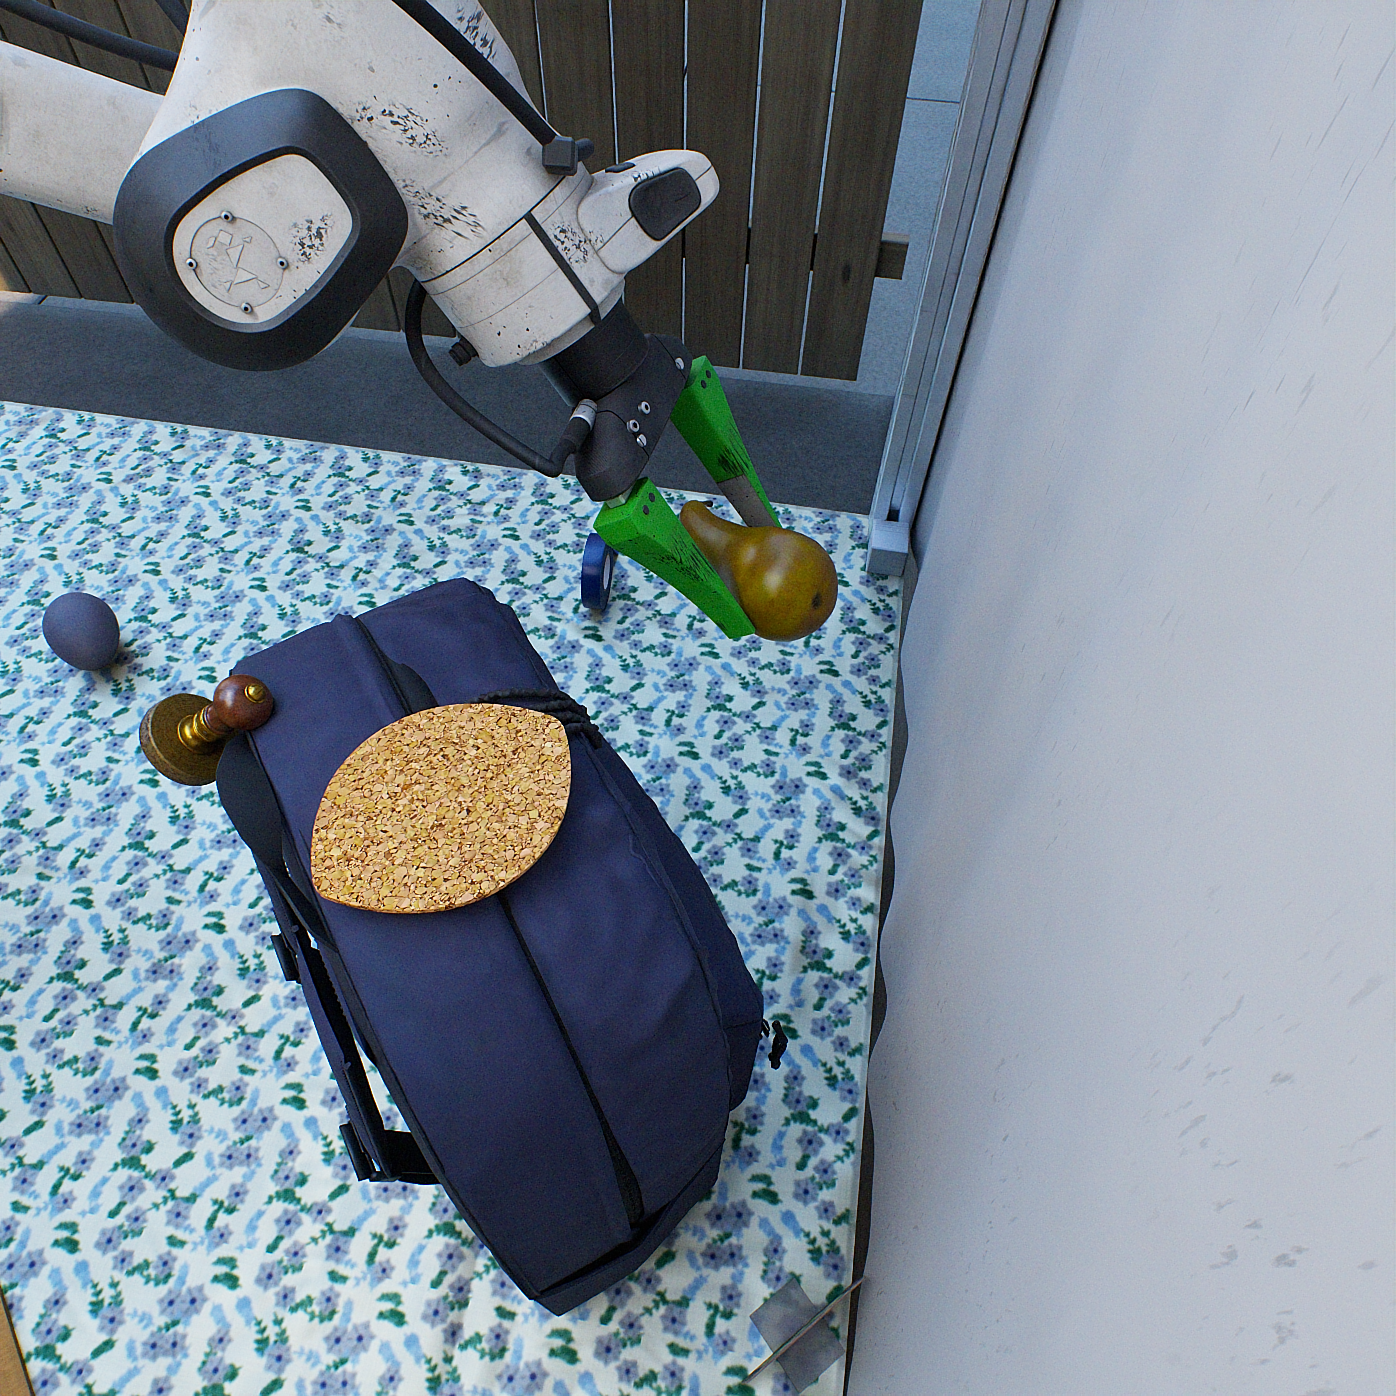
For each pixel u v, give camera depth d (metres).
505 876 0.363
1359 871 0.182
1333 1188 0.170
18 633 0.932
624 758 0.862
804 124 1.991
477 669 0.440
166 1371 0.607
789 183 2.091
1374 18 0.224
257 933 0.768
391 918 0.362
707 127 2.025
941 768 0.656
